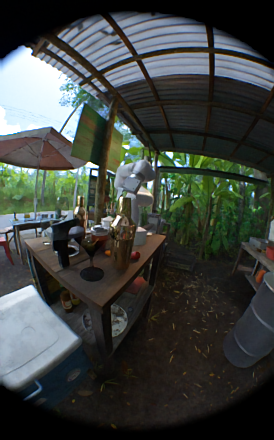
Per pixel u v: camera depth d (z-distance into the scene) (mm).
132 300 717
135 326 857
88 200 2671
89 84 648
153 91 744
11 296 273
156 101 876
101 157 870
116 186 731
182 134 1519
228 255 2497
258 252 1033
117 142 1081
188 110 935
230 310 904
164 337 729
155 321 924
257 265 1394
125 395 214
